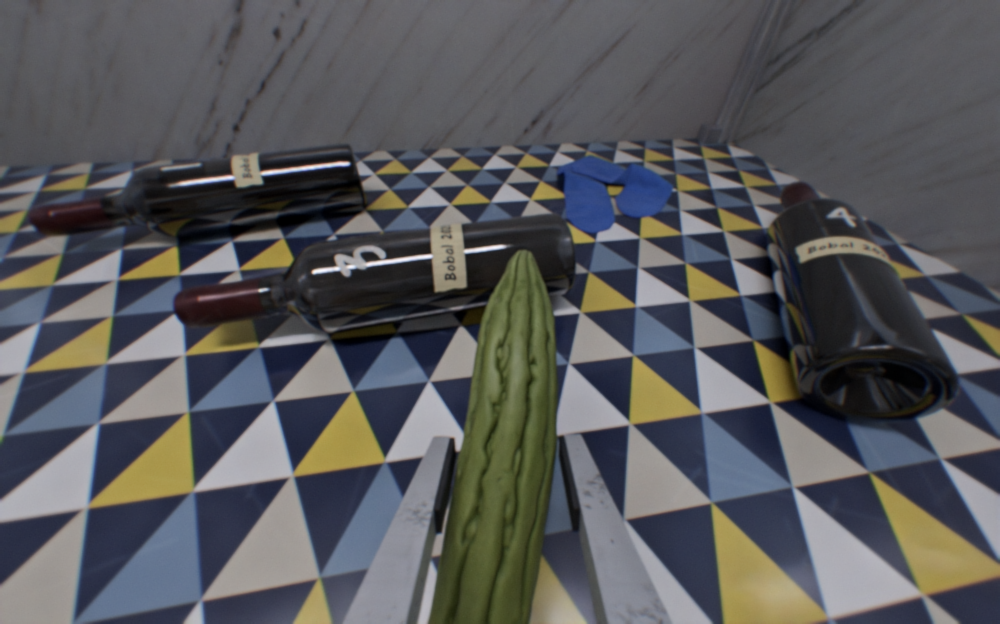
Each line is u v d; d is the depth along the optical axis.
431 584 0.175
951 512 0.203
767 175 0.549
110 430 0.230
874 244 0.278
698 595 0.174
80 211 0.340
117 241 0.386
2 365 0.265
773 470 0.219
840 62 0.466
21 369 0.263
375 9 0.469
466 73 0.535
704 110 0.634
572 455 0.123
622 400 0.253
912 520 0.200
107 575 0.175
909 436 0.237
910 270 0.374
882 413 0.228
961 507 0.205
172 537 0.188
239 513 0.196
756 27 0.551
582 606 0.170
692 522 0.197
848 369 0.242
